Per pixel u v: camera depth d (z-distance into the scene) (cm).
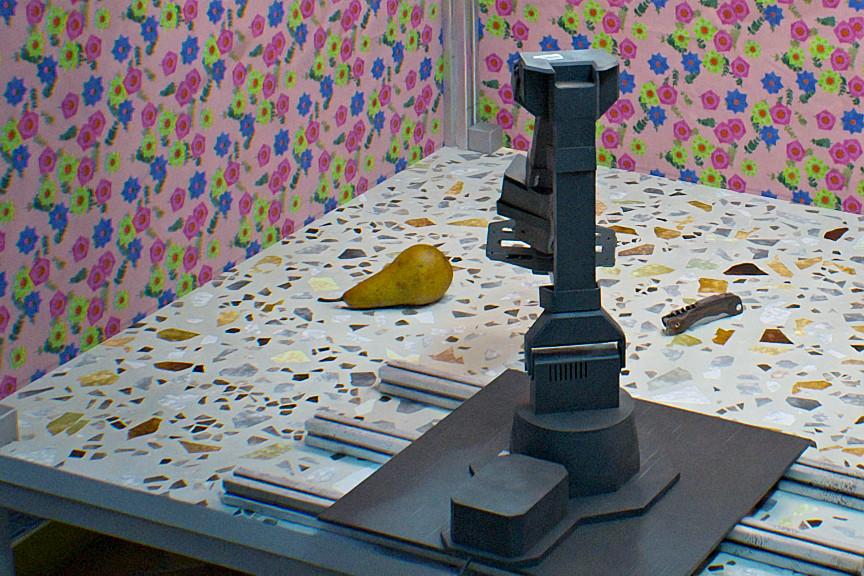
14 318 261.0
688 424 250.0
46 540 358.5
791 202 323.2
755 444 245.9
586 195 228.3
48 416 257.7
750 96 321.2
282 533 235.3
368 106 321.0
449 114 339.9
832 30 312.6
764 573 228.0
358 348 275.2
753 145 323.4
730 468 240.7
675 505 233.1
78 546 366.0
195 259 290.0
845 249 307.2
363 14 316.0
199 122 286.0
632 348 276.5
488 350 275.2
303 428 255.5
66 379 266.5
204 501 239.9
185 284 289.0
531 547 222.8
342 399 262.4
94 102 267.2
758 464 241.7
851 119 315.4
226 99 290.4
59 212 264.9
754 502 234.3
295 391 264.2
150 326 280.4
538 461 230.0
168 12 276.9
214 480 244.2
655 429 248.7
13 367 262.3
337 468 246.9
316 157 311.2
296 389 264.6
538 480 226.3
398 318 283.5
